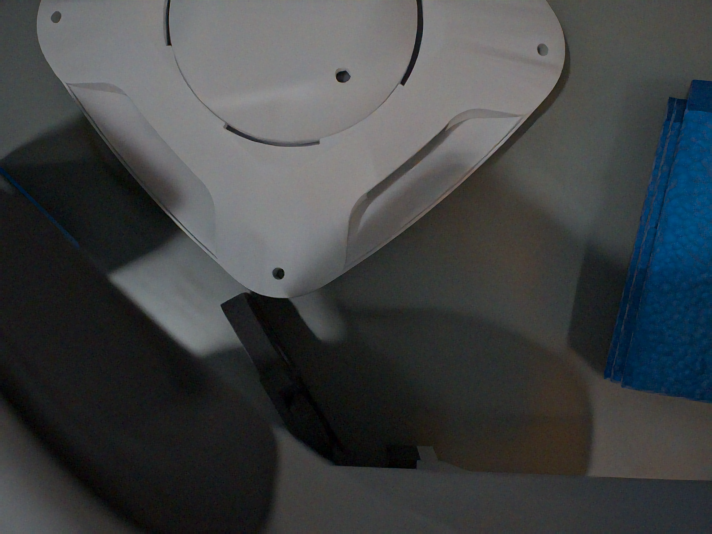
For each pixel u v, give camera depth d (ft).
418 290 0.695
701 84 0.619
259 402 0.697
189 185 0.660
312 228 0.619
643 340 0.608
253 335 0.623
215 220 0.657
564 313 0.691
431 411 0.693
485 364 0.693
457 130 0.658
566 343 0.691
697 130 0.610
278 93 0.598
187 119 0.609
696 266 0.601
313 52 0.598
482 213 0.695
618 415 0.689
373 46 0.597
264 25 0.599
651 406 0.688
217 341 0.699
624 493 0.474
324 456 0.594
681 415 0.687
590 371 0.690
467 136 0.653
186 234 0.701
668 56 0.692
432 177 0.650
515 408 0.691
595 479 0.500
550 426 0.690
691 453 0.687
